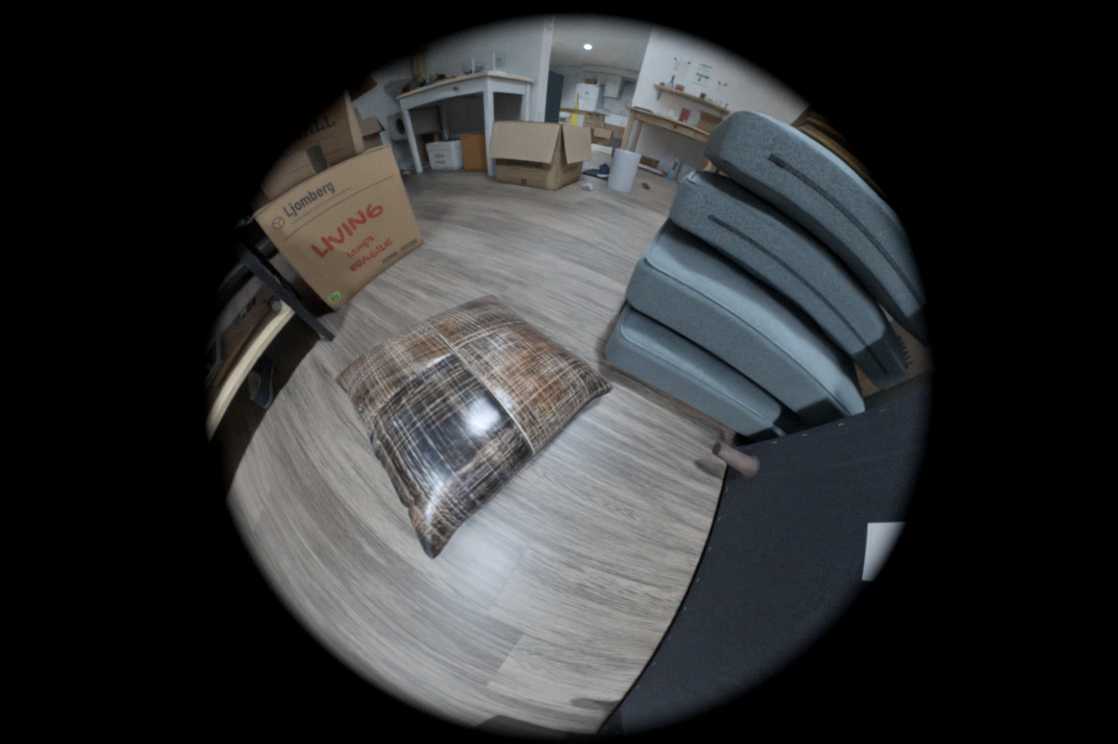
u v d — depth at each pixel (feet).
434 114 2.990
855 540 0.302
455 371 0.907
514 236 2.409
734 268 1.029
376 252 1.668
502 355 1.040
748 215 0.679
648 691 0.485
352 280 1.576
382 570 0.796
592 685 0.601
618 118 11.861
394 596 0.731
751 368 1.058
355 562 0.758
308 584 0.520
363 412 0.781
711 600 0.766
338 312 1.578
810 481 0.682
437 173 3.886
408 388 0.818
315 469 0.948
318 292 1.266
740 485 1.183
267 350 1.195
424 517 0.634
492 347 1.051
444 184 3.374
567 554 1.078
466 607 0.816
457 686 0.475
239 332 0.708
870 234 0.307
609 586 0.998
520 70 2.049
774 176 0.444
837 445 0.608
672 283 0.972
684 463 1.432
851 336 0.666
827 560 0.368
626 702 0.480
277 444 0.896
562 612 0.889
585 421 1.485
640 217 3.312
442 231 2.360
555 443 1.389
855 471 0.454
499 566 0.987
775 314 0.901
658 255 1.010
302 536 0.683
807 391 0.880
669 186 5.571
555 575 1.006
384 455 0.710
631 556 1.104
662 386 1.482
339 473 1.000
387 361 0.896
